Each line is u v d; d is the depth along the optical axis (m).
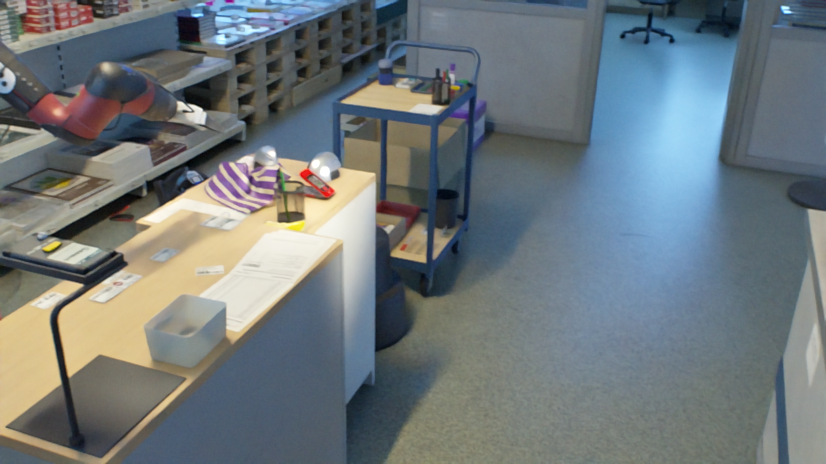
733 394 2.897
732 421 2.758
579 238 4.043
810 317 1.997
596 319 3.345
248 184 2.363
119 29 4.581
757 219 4.308
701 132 5.645
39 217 3.670
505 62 5.337
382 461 2.540
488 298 3.481
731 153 5.033
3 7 3.536
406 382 2.920
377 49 7.657
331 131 5.467
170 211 2.270
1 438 1.257
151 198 4.370
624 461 2.564
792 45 4.686
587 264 3.790
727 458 2.587
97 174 4.145
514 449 2.605
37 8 3.664
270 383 1.676
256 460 1.676
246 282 1.709
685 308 3.442
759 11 4.667
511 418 2.748
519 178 4.764
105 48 4.501
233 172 2.359
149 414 1.307
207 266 1.770
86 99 1.662
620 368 3.029
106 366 1.418
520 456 2.576
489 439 2.647
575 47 5.137
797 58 4.703
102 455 1.212
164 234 1.909
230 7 6.188
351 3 6.706
